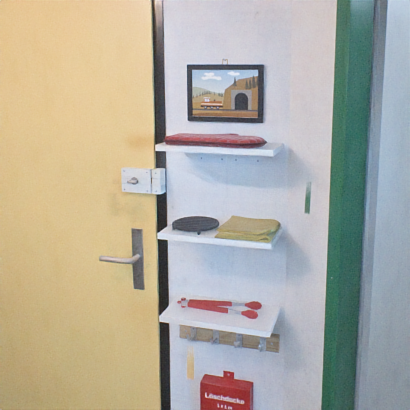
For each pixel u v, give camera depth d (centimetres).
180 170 154.0
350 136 129.6
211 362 162.3
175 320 143.6
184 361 165.0
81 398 175.8
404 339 166.8
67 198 163.7
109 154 156.9
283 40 139.3
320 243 138.8
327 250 136.2
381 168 141.5
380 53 136.1
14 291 175.8
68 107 158.0
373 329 150.4
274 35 139.7
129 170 153.0
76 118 157.9
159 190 151.4
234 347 159.2
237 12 141.4
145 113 151.3
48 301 172.6
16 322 177.9
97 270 165.2
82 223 163.7
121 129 154.3
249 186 149.0
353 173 133.0
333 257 134.9
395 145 145.5
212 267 156.6
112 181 158.2
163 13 147.2
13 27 158.5
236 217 149.1
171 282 161.4
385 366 159.3
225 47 143.9
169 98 151.1
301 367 149.8
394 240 152.7
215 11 143.0
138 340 165.5
